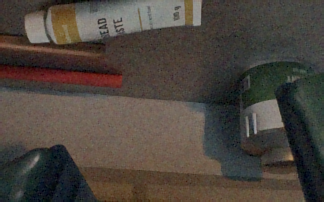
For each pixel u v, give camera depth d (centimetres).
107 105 55.6
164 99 56.7
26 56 47.8
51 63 49.0
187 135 55.5
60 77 49.3
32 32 37.8
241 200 53.0
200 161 54.3
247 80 48.0
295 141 6.3
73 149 52.6
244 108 47.5
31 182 7.5
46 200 7.4
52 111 54.2
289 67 46.4
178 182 52.9
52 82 49.8
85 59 48.1
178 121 56.1
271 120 44.3
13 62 49.0
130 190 51.6
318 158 5.7
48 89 54.8
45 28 38.3
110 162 52.6
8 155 51.1
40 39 38.3
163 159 53.7
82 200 8.4
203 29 42.6
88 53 44.3
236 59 47.5
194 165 54.0
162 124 55.6
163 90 54.4
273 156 44.7
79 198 8.3
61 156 8.2
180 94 55.3
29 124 53.1
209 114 57.2
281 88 7.3
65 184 7.9
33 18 37.8
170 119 56.1
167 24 39.8
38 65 49.5
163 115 56.1
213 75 50.8
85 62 48.7
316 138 6.0
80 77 49.5
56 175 7.9
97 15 37.2
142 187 52.0
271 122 44.2
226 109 57.8
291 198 54.0
